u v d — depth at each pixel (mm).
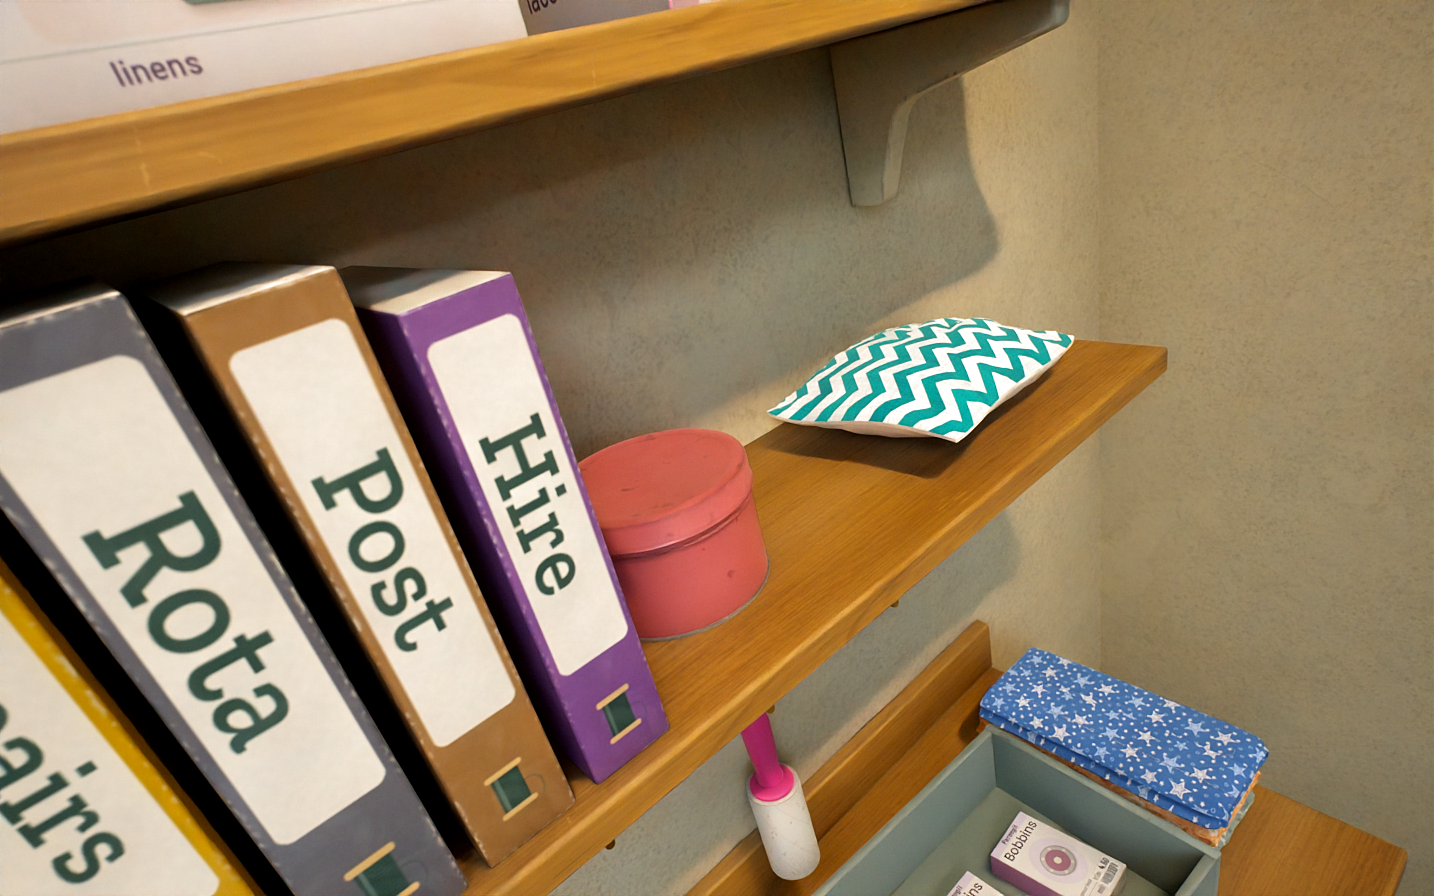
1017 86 791
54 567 214
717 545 430
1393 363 801
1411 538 861
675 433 502
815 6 325
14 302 284
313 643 263
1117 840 714
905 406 530
